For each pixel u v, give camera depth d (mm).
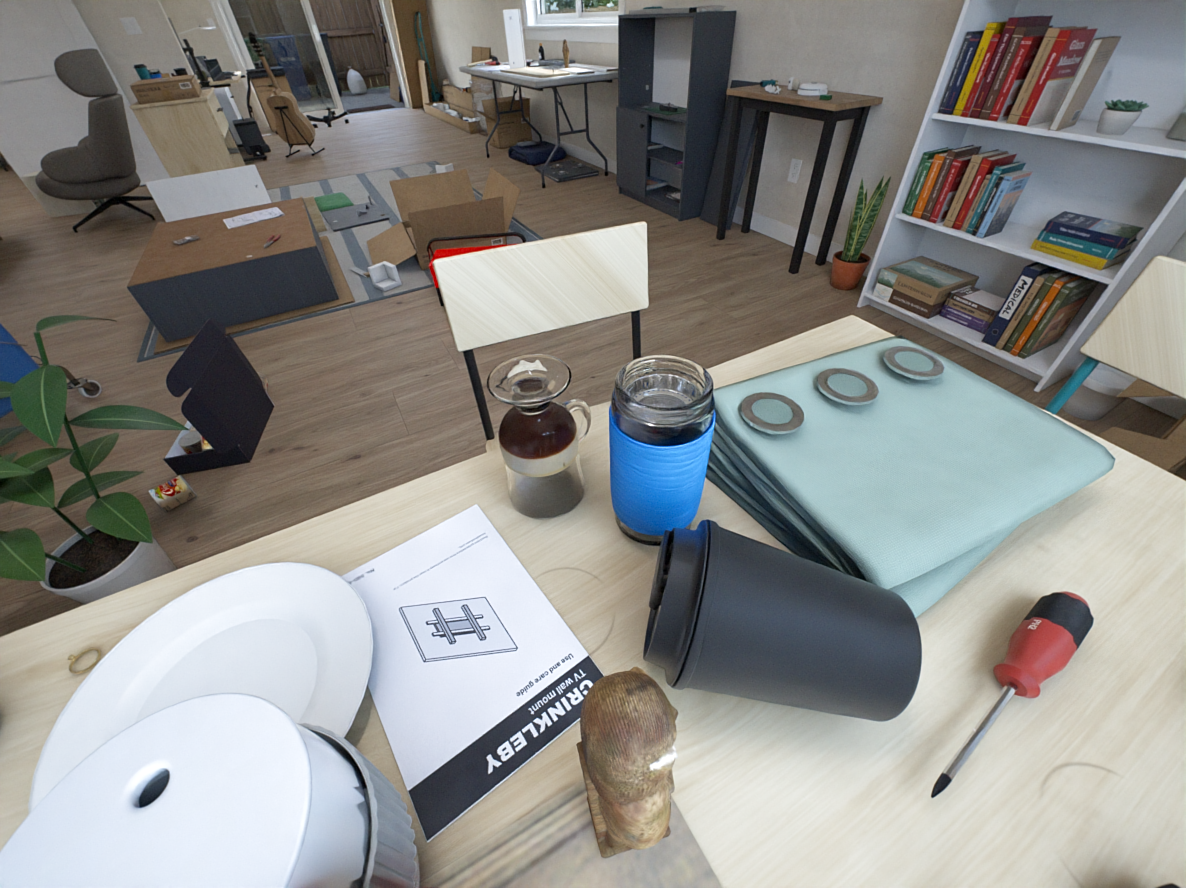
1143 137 1355
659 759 146
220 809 158
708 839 269
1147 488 439
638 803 160
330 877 165
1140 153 1479
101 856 149
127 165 3675
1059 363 1633
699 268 2624
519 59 3804
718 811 279
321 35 8718
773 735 306
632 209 3416
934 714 311
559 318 875
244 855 148
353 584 399
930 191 1823
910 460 418
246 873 145
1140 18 1380
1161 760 285
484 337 843
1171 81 1372
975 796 277
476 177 4266
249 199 3521
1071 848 258
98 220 3873
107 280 2896
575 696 327
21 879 146
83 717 315
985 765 288
